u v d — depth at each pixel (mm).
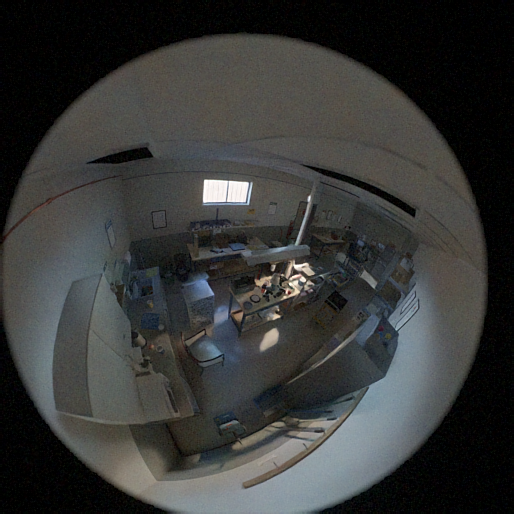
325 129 265
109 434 289
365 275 5679
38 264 240
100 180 947
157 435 866
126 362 763
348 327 2171
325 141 372
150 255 3179
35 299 198
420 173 129
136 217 2475
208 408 1702
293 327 3153
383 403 376
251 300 2388
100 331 568
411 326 795
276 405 1834
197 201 2963
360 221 6046
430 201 203
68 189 435
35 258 209
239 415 1678
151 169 2030
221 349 2565
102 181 1054
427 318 544
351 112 115
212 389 1966
